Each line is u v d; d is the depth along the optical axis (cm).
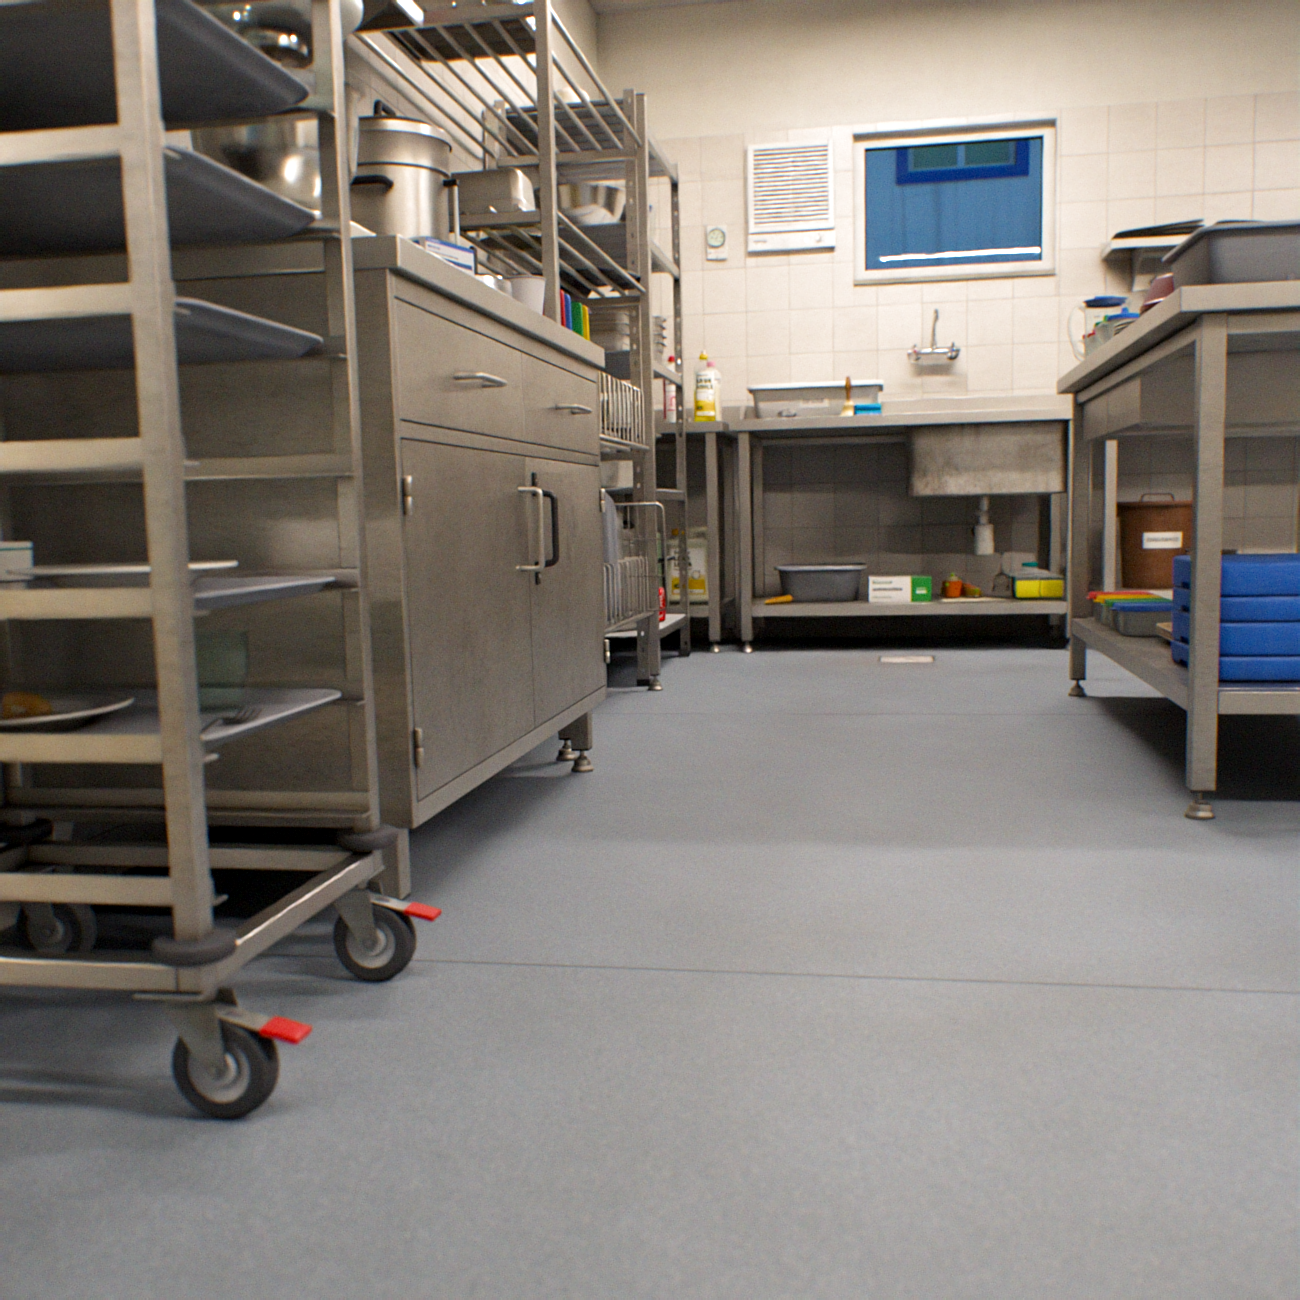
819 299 547.2
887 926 171.7
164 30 118.7
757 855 208.7
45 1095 126.9
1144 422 306.9
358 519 151.4
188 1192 107.7
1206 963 155.0
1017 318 534.5
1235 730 310.7
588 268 349.0
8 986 157.4
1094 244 526.1
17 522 172.2
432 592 174.7
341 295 148.3
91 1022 145.3
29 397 169.8
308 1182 108.9
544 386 232.1
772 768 278.9
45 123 145.0
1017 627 548.8
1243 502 527.7
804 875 196.6
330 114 144.5
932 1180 106.7
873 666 454.3
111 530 170.0
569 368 250.3
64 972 119.1
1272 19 505.5
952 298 538.0
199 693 154.9
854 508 554.7
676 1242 98.5
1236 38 508.4
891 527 553.0
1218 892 182.9
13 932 178.5
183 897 116.1
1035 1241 97.5
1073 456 364.7
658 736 322.5
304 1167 111.4
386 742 166.8
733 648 525.8
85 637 172.5
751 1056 131.8
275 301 162.5
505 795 258.5
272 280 162.3
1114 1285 91.7
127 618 171.1
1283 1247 95.9
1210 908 175.8
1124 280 525.7
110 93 135.5
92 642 172.4
